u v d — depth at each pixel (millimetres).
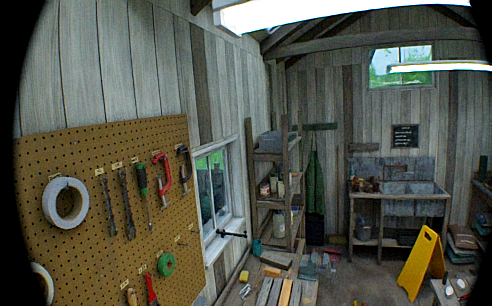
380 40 1967
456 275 2353
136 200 805
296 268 1648
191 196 1131
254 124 2116
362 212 3434
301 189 2657
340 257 3139
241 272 1612
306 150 3600
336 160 3457
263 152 1883
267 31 2150
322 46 2162
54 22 527
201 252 1206
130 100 811
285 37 2275
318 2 501
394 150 3133
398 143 3087
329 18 2622
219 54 1478
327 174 3540
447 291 1208
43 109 517
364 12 2967
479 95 2578
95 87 673
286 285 1394
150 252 861
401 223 3241
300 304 1322
